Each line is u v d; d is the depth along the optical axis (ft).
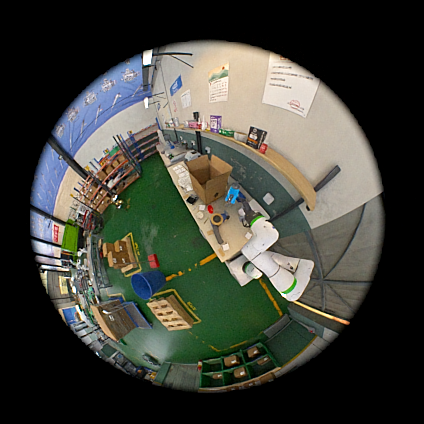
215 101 0.926
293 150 0.724
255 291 3.369
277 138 0.842
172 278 3.985
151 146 9.109
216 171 2.358
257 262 1.094
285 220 1.840
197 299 3.421
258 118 0.773
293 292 0.499
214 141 2.609
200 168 2.372
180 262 4.411
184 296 3.495
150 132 7.218
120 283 3.214
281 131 0.643
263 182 2.024
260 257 1.082
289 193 1.390
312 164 0.514
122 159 4.558
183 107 1.841
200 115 1.847
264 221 1.080
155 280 2.966
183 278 4.010
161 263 4.352
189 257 4.531
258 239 1.057
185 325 1.937
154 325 1.860
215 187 2.144
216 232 2.254
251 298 3.180
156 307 2.616
